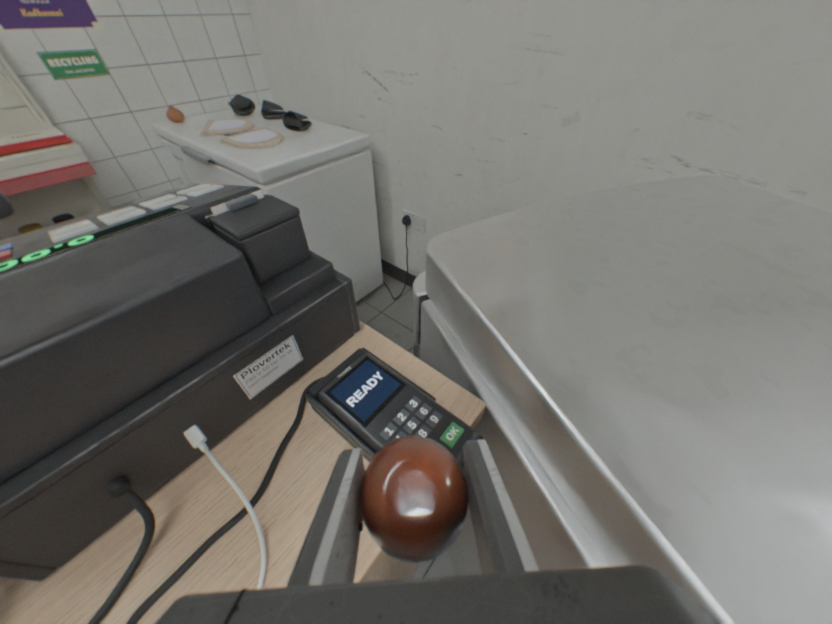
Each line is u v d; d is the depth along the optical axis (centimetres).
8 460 21.4
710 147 78.9
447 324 48.3
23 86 111.2
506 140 109.2
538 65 91.8
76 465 23.5
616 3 75.7
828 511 23.2
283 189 113.1
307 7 130.8
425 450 10.9
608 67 82.6
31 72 113.6
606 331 35.8
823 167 69.7
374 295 186.8
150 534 26.7
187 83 147.1
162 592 25.0
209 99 156.1
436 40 105.8
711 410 28.9
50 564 25.4
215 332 29.0
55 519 24.1
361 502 10.9
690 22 70.3
